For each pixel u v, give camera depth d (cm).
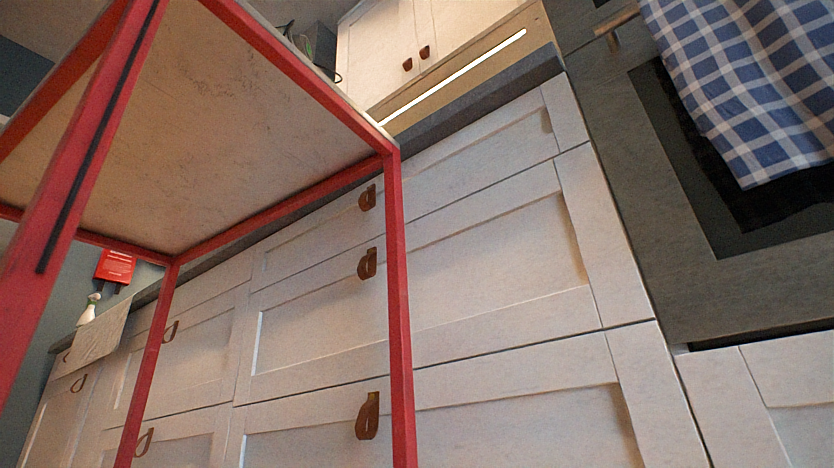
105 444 123.6
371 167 76.9
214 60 56.4
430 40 137.6
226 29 52.5
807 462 35.1
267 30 53.0
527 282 57.5
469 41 124.9
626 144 54.8
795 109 39.4
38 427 174.3
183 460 95.5
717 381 40.1
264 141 71.6
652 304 47.8
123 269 229.4
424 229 72.6
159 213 89.2
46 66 237.0
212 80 59.3
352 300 79.0
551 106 64.9
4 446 173.0
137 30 36.2
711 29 46.6
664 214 48.6
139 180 78.5
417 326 66.8
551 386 49.6
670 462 40.1
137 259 241.2
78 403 151.5
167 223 93.1
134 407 89.7
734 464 37.2
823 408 35.7
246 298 102.7
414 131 78.3
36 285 24.6
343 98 64.4
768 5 42.9
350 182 80.6
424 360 62.5
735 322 40.8
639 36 59.5
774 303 39.5
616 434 44.4
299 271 92.4
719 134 42.1
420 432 59.4
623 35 61.3
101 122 30.1
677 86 47.0
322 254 89.2
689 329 43.0
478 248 64.8
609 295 49.2
